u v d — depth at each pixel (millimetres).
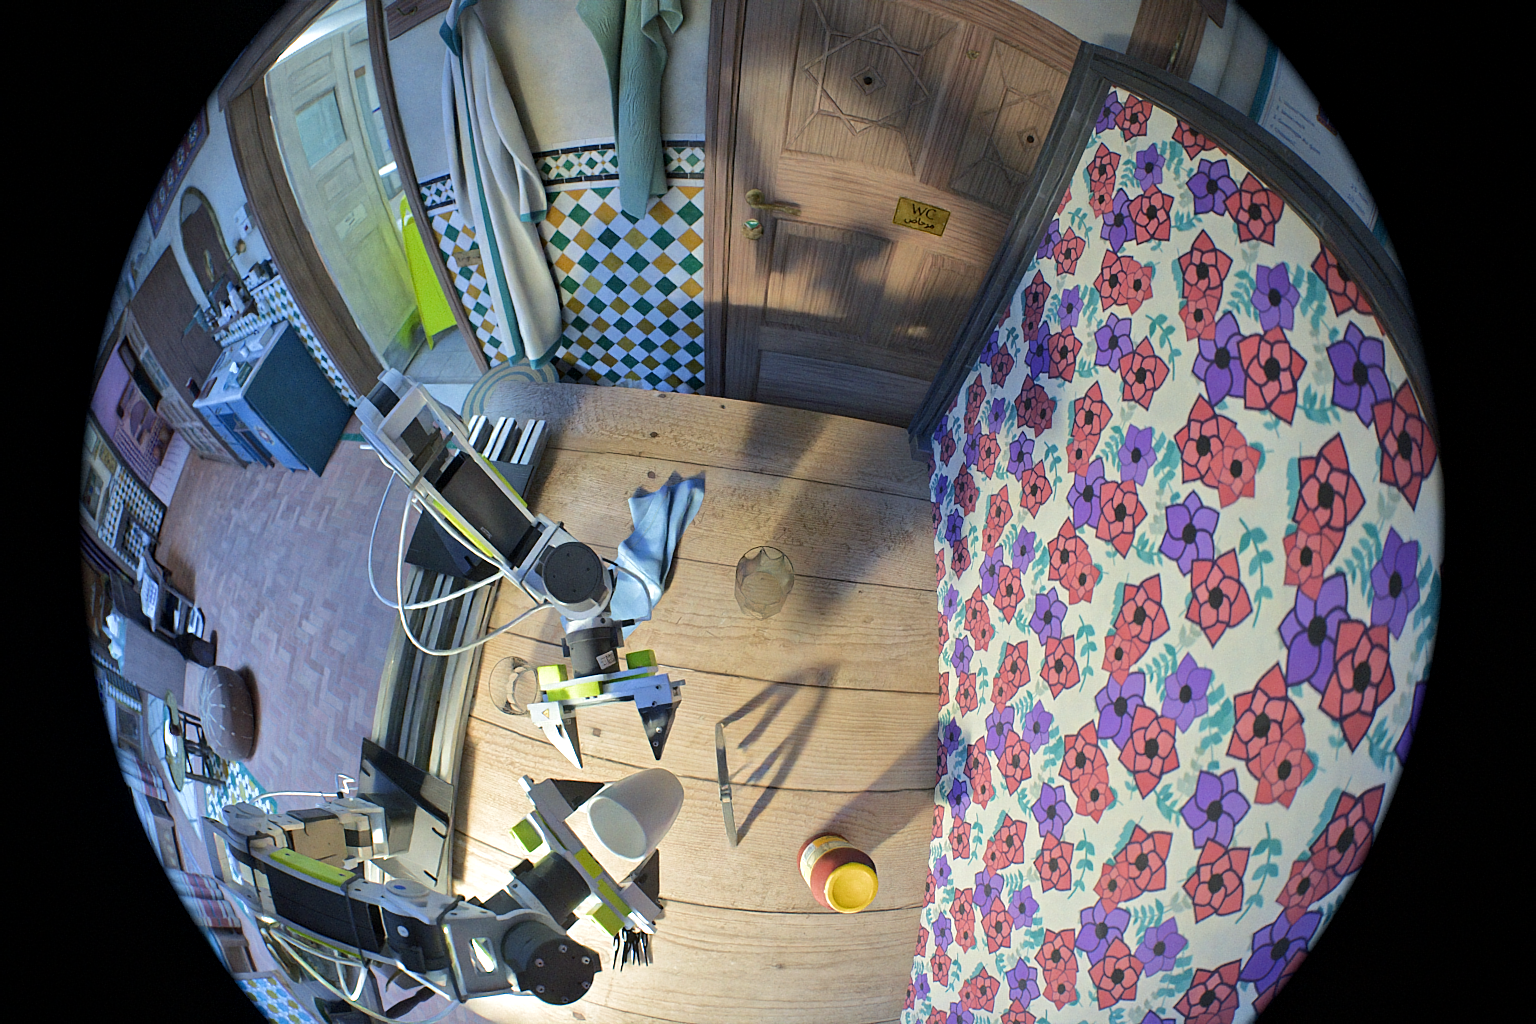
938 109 653
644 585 503
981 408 639
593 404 855
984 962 302
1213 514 203
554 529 442
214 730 575
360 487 1573
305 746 982
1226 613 179
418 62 414
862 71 612
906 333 1282
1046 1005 174
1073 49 377
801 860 500
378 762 456
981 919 352
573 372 1556
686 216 997
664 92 682
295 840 161
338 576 1364
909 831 557
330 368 1426
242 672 984
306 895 96
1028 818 354
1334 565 77
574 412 842
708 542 745
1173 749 199
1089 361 370
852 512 796
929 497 827
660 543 716
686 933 461
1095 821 256
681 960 436
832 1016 394
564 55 553
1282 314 108
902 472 847
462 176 728
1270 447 142
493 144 653
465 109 546
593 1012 360
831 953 457
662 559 707
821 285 1171
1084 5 252
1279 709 105
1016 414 532
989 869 384
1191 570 223
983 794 457
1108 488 341
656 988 405
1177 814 168
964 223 906
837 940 468
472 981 141
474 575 626
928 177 818
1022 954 254
